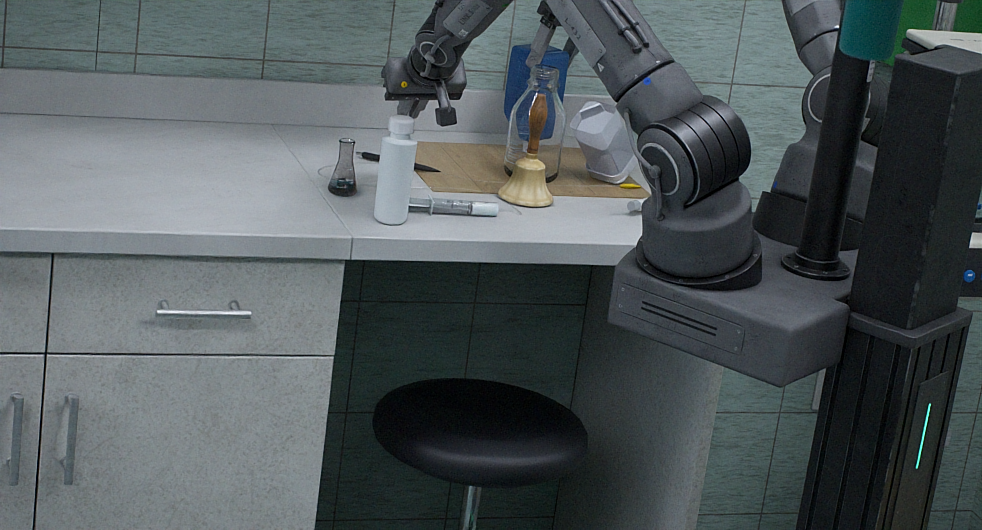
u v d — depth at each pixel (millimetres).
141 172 3245
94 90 3467
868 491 2867
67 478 3068
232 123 3548
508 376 3868
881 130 2775
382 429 3400
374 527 3893
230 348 3118
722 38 3766
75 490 3123
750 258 2837
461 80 3205
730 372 3997
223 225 3066
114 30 3458
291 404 3175
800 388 4052
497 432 3389
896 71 2747
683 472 3460
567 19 2796
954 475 4219
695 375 3425
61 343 3043
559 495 3970
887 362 2811
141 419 3116
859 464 2862
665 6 3716
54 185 3136
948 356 2885
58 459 3100
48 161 3237
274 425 3179
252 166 3343
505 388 3558
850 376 2847
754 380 4017
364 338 3763
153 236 3008
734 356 2767
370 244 3104
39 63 3442
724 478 4070
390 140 3123
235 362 3128
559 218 3294
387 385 3806
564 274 3832
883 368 2816
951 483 4224
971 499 4250
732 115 2756
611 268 3759
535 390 3893
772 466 4092
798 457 4102
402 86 3179
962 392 4159
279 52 3548
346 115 3602
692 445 3430
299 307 3127
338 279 3130
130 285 3043
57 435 3087
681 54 3754
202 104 3526
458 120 3662
